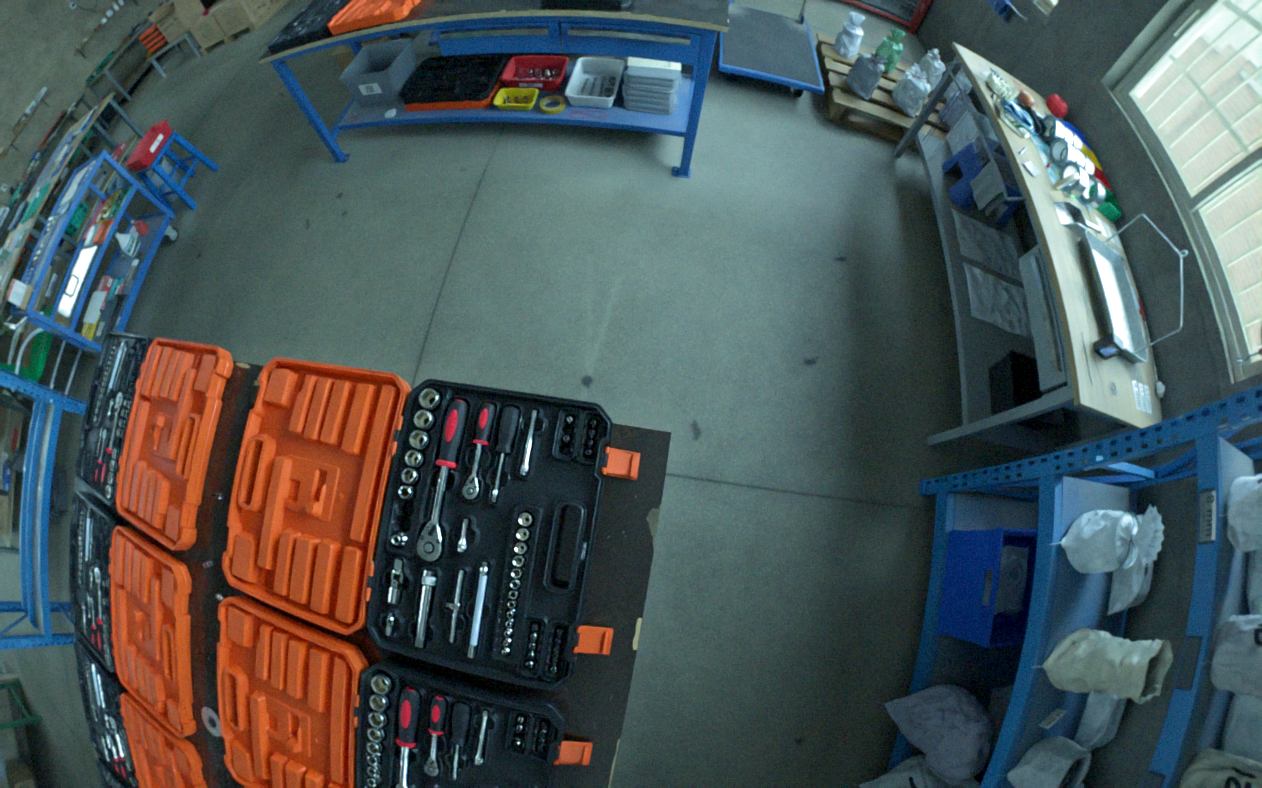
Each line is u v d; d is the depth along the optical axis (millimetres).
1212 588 220
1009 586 1141
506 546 642
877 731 1219
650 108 1597
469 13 1021
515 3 1026
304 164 1805
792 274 1619
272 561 633
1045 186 893
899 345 1554
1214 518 254
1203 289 475
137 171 1346
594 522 641
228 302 1622
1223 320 422
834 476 1441
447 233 1666
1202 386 520
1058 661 639
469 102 1596
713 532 1403
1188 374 590
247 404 729
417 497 655
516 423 677
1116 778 413
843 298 1598
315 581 614
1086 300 797
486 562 632
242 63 2214
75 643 524
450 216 1686
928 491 1368
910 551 1374
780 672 1291
